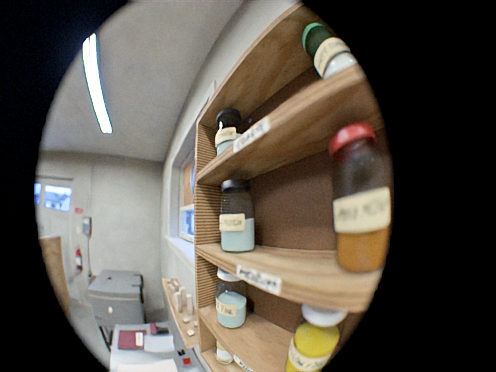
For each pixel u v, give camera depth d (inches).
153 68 27.88
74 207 51.32
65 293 27.78
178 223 49.53
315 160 6.13
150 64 26.27
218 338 6.78
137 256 74.48
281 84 7.73
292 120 4.01
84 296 42.91
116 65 21.76
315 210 6.05
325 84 2.40
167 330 26.24
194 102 30.93
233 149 7.09
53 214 39.06
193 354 19.89
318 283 2.64
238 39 13.75
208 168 9.84
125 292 37.35
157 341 21.79
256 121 10.85
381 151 2.04
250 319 8.26
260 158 7.43
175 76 32.45
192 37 21.18
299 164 7.17
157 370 12.53
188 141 35.40
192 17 15.89
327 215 5.32
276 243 8.41
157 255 82.56
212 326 7.82
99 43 11.65
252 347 5.33
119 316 32.44
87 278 48.80
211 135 13.79
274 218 8.81
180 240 39.14
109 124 41.55
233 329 7.36
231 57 15.49
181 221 47.86
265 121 4.99
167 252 52.89
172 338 24.16
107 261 61.33
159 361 15.25
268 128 4.85
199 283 10.67
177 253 33.19
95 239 58.81
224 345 6.06
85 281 47.09
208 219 12.17
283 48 4.91
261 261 5.93
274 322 7.09
